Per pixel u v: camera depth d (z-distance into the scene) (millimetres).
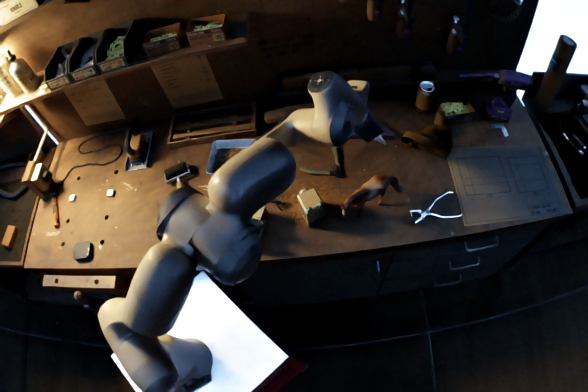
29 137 1405
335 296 1571
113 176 1292
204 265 613
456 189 1069
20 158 1502
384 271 1300
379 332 1692
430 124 1218
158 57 958
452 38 1057
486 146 1138
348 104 825
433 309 1705
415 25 1070
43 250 1157
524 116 1185
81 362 1753
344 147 1212
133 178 1271
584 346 1365
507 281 1698
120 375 1703
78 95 1234
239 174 604
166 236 619
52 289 1108
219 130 1293
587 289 1537
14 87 1004
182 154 1295
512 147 1118
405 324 1691
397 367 1578
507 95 1092
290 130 865
